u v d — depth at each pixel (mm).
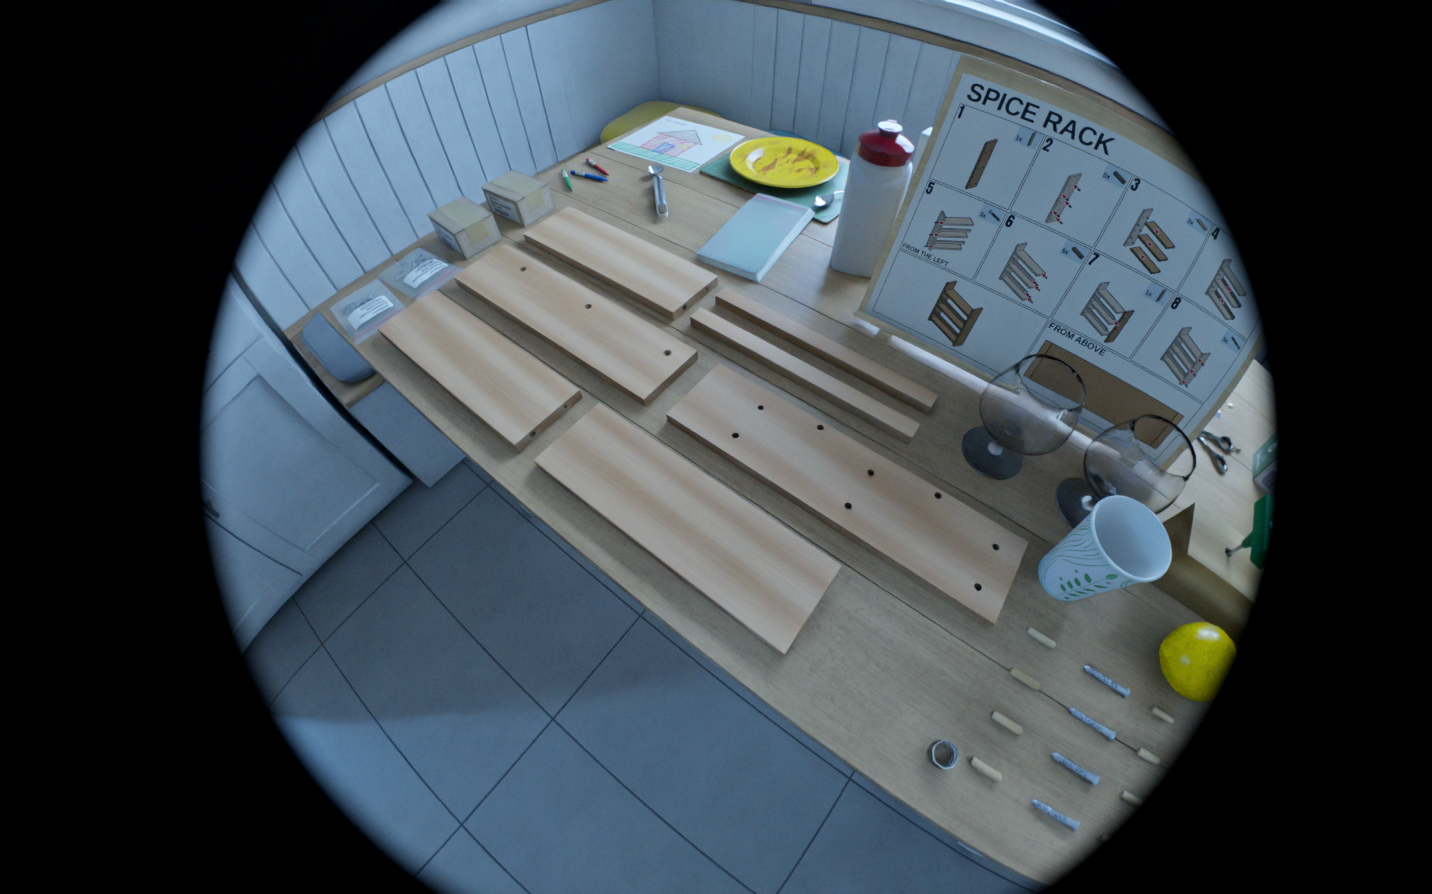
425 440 1185
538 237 720
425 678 1044
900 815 922
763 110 1477
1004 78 434
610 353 585
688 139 946
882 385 573
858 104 1287
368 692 1015
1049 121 430
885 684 400
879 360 609
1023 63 965
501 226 766
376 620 1111
